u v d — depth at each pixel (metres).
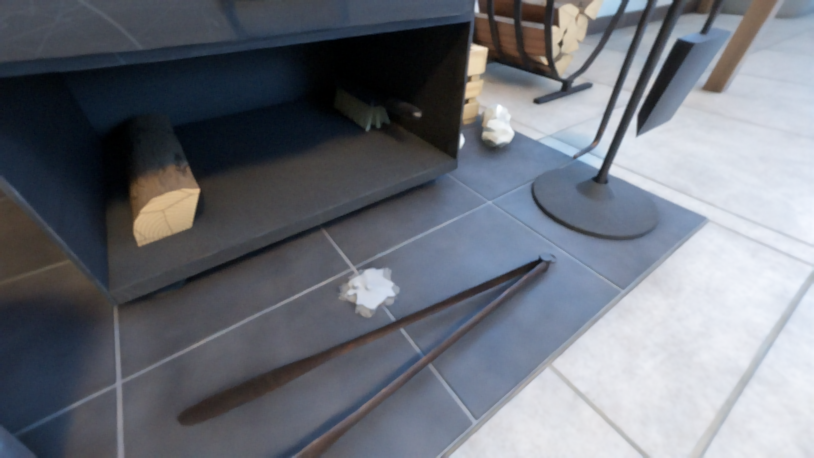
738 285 0.429
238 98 0.696
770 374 0.342
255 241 0.414
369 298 0.392
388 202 0.550
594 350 0.358
